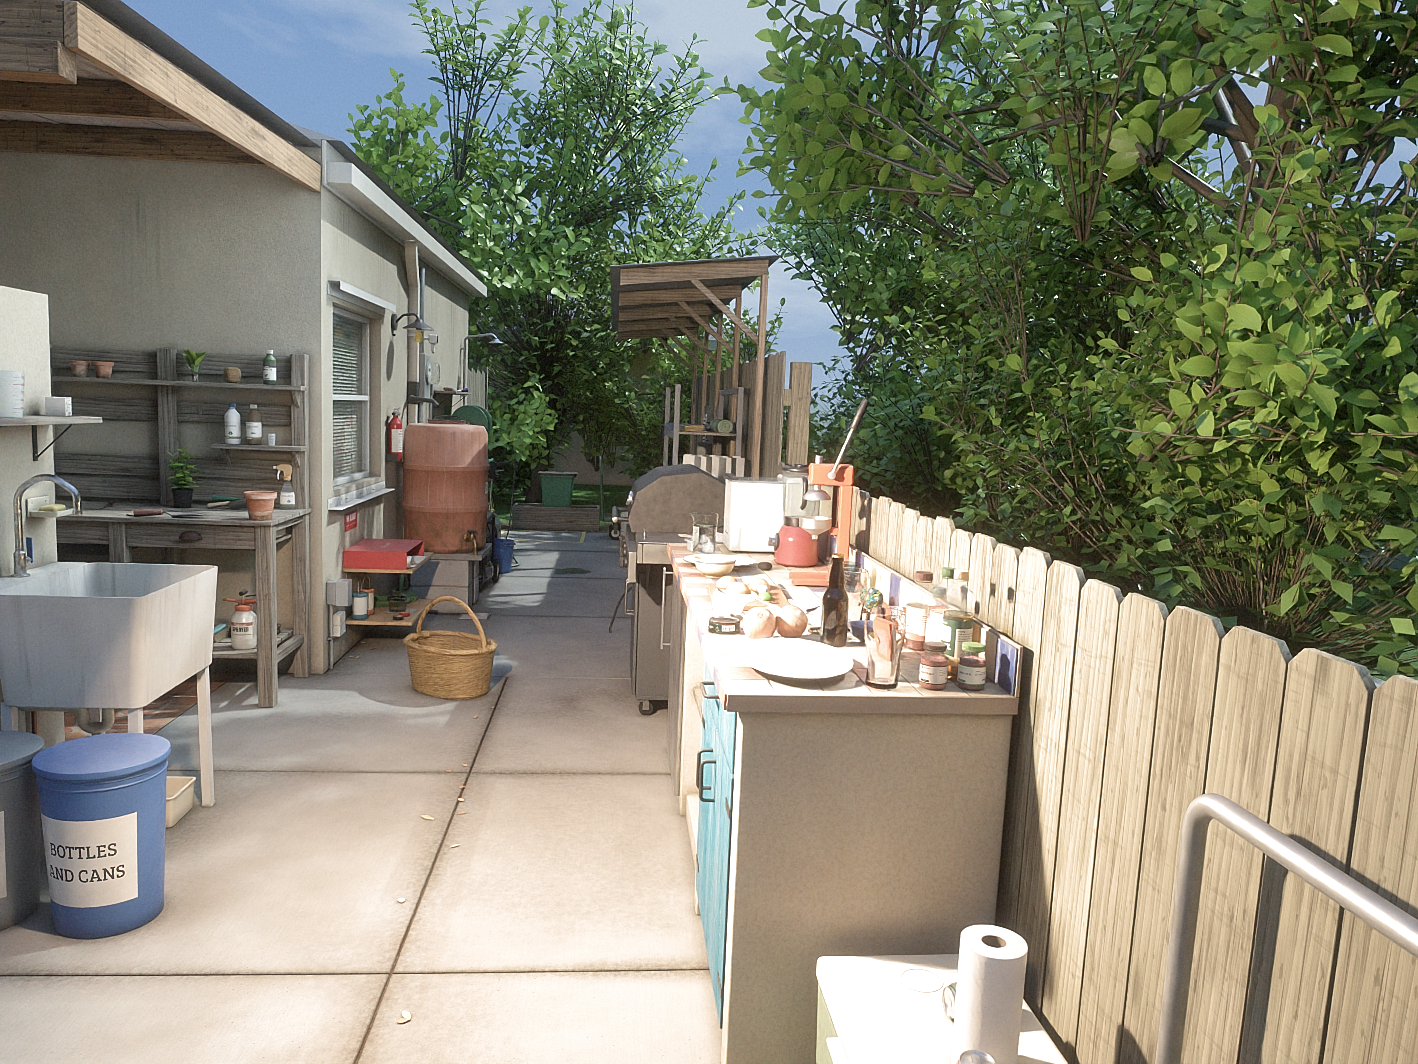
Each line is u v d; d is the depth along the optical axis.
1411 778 1.073
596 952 2.668
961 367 8.147
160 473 4.931
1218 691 1.424
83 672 2.866
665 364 12.913
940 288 11.655
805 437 5.306
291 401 4.951
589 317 13.054
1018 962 1.631
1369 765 1.134
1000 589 2.235
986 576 2.323
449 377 8.903
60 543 4.522
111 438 4.956
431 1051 2.228
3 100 3.439
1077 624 1.868
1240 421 4.128
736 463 5.995
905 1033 1.786
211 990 2.415
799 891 2.092
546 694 5.017
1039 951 1.975
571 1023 2.355
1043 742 1.989
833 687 2.082
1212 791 1.430
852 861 2.095
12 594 2.929
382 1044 2.244
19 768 2.616
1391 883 1.095
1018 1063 1.713
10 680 2.850
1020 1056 1.732
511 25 13.329
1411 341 3.780
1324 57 4.658
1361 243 4.213
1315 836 1.216
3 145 4.179
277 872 3.030
